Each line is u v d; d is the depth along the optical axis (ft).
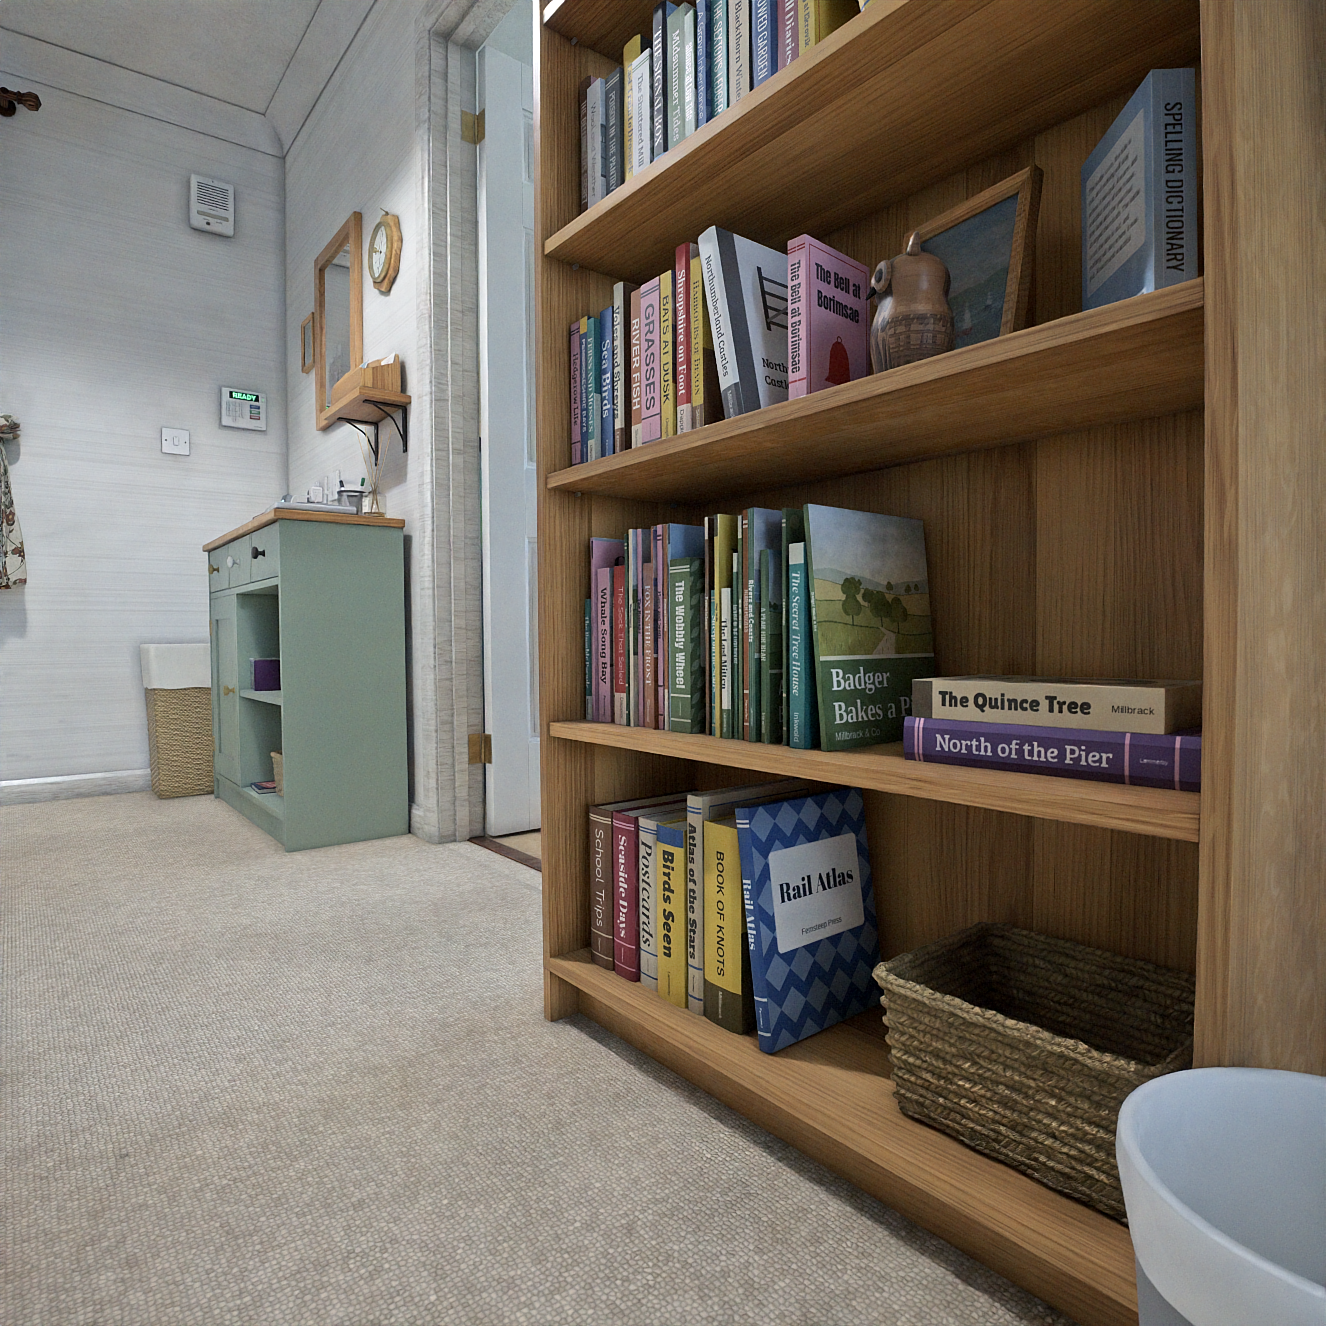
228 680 8.144
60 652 8.662
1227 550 1.542
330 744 6.641
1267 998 1.718
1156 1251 1.219
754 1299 2.037
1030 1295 2.029
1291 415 1.732
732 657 2.877
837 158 2.760
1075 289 2.553
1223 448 1.541
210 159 9.423
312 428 9.193
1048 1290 1.997
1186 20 2.103
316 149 8.902
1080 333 1.755
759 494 3.655
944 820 2.974
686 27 2.936
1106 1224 1.883
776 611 2.763
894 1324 1.952
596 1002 3.548
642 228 3.238
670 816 3.320
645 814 3.361
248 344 9.741
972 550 2.859
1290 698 1.763
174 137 9.185
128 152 8.912
